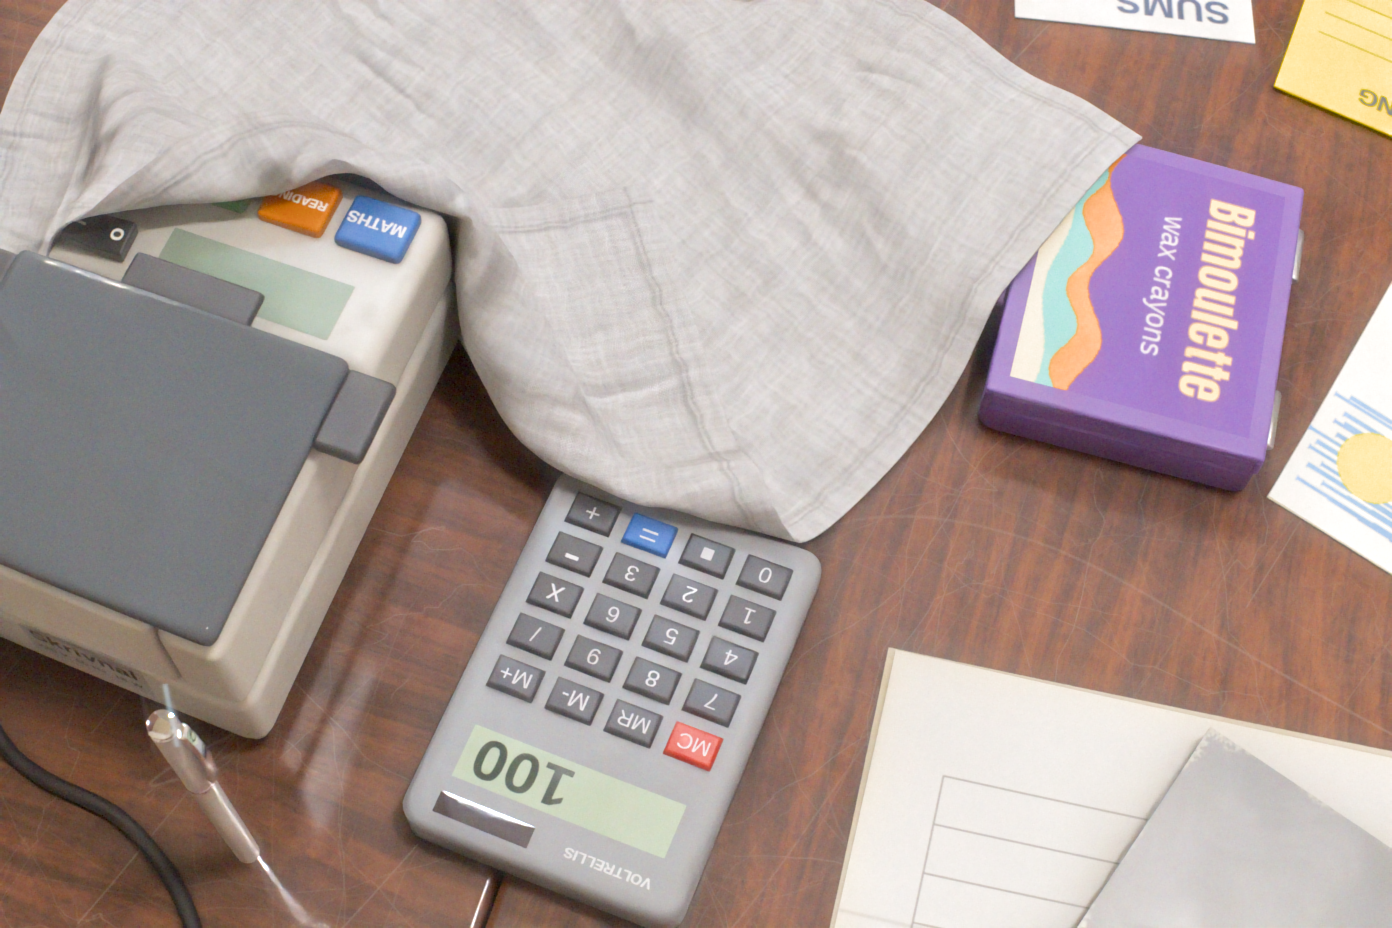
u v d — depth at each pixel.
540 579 0.706
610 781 0.674
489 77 0.811
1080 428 0.737
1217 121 0.822
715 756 0.680
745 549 0.718
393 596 0.720
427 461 0.743
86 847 0.675
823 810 0.691
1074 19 0.840
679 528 0.721
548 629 0.697
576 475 0.714
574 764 0.676
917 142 0.783
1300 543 0.740
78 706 0.697
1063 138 0.775
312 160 0.669
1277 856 0.673
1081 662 0.717
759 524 0.713
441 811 0.666
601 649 0.694
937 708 0.706
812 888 0.679
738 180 0.798
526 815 0.667
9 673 0.701
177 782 0.687
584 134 0.804
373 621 0.715
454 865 0.678
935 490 0.745
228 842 0.643
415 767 0.693
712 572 0.711
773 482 0.742
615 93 0.815
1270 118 0.824
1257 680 0.716
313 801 0.686
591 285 0.774
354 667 0.707
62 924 0.663
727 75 0.809
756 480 0.712
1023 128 0.783
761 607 0.705
